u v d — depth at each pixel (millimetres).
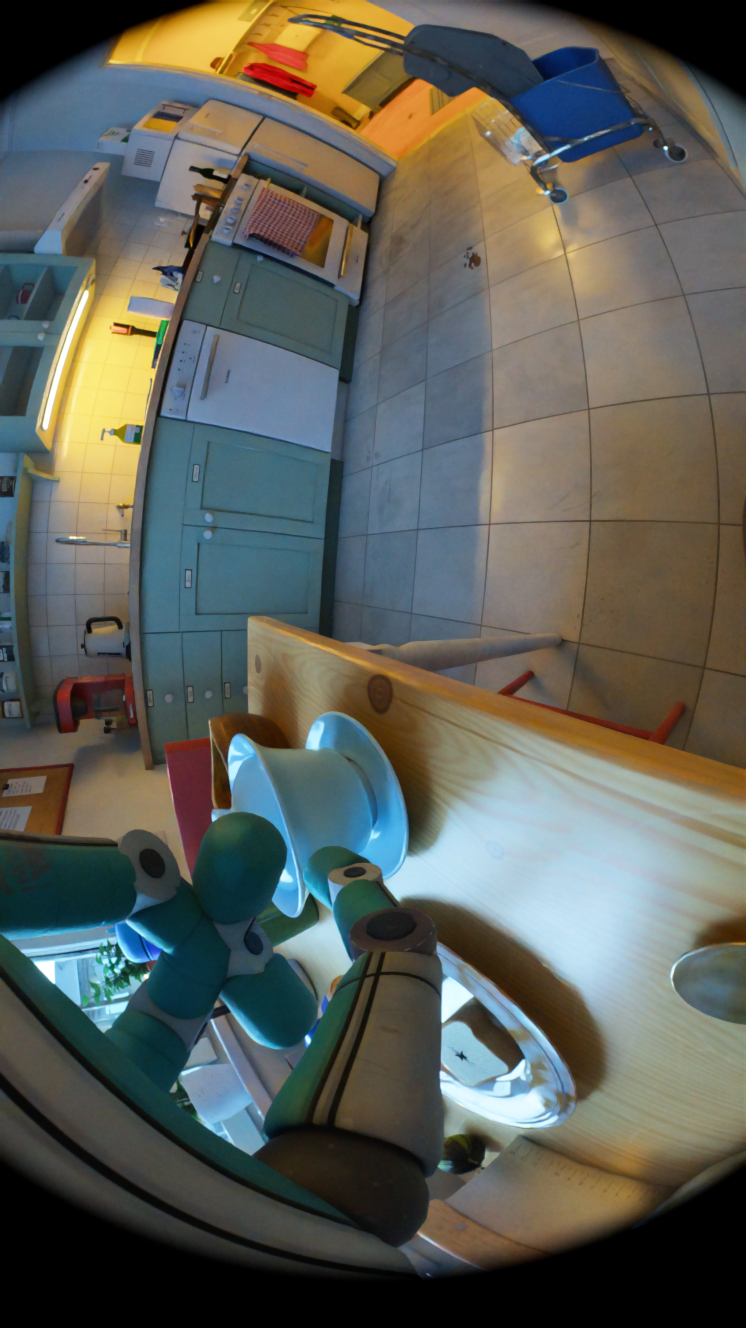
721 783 65
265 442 1235
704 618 515
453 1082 112
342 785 158
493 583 941
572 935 93
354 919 52
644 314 482
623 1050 58
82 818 763
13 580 970
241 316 1036
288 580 1420
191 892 50
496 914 123
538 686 838
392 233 1136
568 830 102
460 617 1041
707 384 425
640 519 610
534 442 796
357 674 203
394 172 1047
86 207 524
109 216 755
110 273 939
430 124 728
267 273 1031
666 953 63
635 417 576
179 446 1037
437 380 1041
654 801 79
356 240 1194
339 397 1473
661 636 591
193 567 1160
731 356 360
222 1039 299
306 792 143
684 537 536
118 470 1316
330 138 788
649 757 86
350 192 1043
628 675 652
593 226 475
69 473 1167
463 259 857
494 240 737
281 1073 269
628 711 649
